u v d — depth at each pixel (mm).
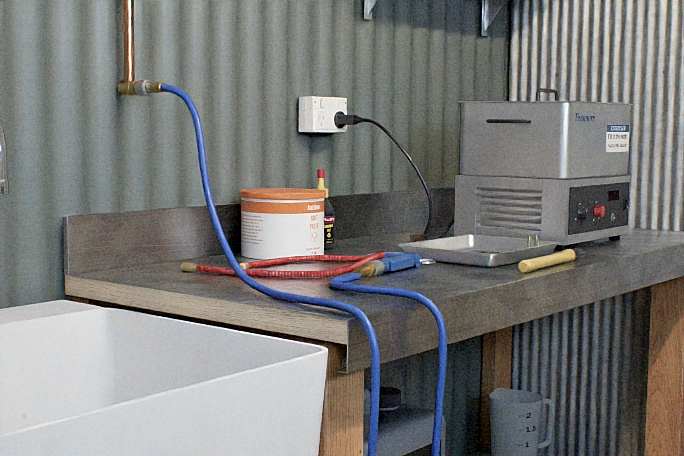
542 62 2848
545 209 2181
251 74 2120
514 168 2220
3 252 1690
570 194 2160
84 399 1663
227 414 1243
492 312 1698
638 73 2683
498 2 2757
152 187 1939
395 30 2509
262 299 1545
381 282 1723
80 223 1787
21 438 1015
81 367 1658
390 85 2485
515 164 2218
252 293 1599
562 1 2797
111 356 1680
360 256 1957
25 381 1577
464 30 2747
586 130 2203
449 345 2782
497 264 1923
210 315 1566
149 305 1652
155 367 1616
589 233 2250
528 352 2947
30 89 1713
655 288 2573
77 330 1651
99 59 1822
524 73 2888
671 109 2637
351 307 1424
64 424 1054
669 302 2554
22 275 1737
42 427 1033
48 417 1610
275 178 2200
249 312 1515
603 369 2802
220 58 2054
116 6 1838
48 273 1766
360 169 2433
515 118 2210
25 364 1577
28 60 1707
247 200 2010
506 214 2241
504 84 2932
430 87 2644
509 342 2931
